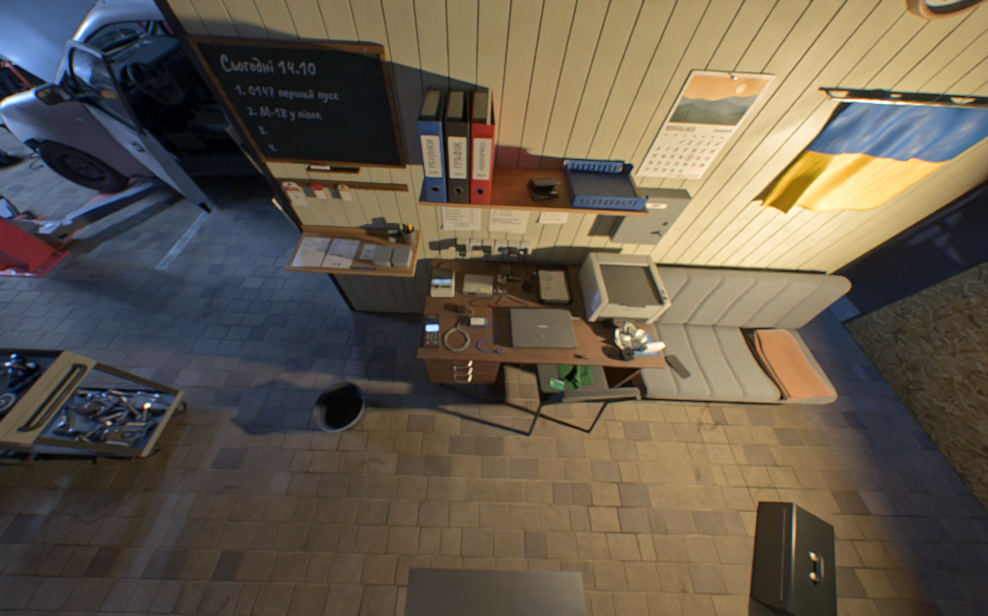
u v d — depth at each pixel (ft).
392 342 7.720
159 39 10.431
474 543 5.483
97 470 5.896
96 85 8.322
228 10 3.071
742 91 3.540
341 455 6.216
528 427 6.666
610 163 4.301
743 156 4.224
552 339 5.129
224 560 5.219
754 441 6.686
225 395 6.803
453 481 6.026
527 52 3.293
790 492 6.146
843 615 5.130
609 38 3.172
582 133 4.015
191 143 10.466
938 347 6.811
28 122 8.502
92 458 6.007
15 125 8.674
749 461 6.450
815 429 6.888
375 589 5.086
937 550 5.693
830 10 2.949
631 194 4.167
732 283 5.768
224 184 11.118
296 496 5.787
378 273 5.131
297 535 5.452
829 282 5.781
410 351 7.599
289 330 7.799
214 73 3.511
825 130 3.868
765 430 6.832
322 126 4.001
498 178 4.282
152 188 10.083
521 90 3.606
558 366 5.920
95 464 5.952
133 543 5.301
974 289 6.358
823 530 5.183
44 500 5.595
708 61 3.319
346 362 7.363
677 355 6.329
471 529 5.598
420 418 6.687
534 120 3.891
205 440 6.270
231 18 3.123
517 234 5.619
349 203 5.114
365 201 5.071
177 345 7.443
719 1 2.916
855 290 8.994
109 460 6.000
